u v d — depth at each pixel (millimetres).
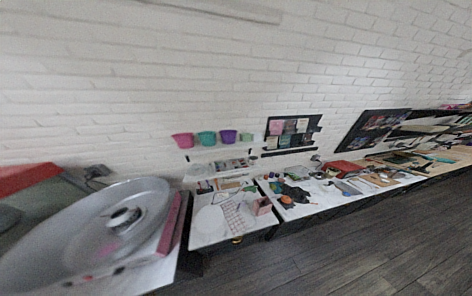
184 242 631
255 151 880
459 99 1194
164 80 476
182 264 555
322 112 810
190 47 432
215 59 474
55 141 507
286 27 470
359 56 630
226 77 524
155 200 673
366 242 1074
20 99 404
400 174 993
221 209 718
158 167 739
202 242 563
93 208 565
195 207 767
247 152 864
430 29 635
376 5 503
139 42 393
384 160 1338
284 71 574
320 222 1168
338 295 777
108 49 385
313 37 519
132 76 441
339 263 935
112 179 704
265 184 981
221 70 506
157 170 752
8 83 375
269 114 707
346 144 1128
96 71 408
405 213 1352
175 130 620
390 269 894
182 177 850
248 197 842
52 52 360
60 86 409
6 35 324
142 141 608
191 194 985
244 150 849
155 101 511
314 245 1061
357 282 832
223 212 722
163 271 469
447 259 943
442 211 1365
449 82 976
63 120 470
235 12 399
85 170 625
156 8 359
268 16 427
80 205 529
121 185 660
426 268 894
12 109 413
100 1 329
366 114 903
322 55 572
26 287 284
